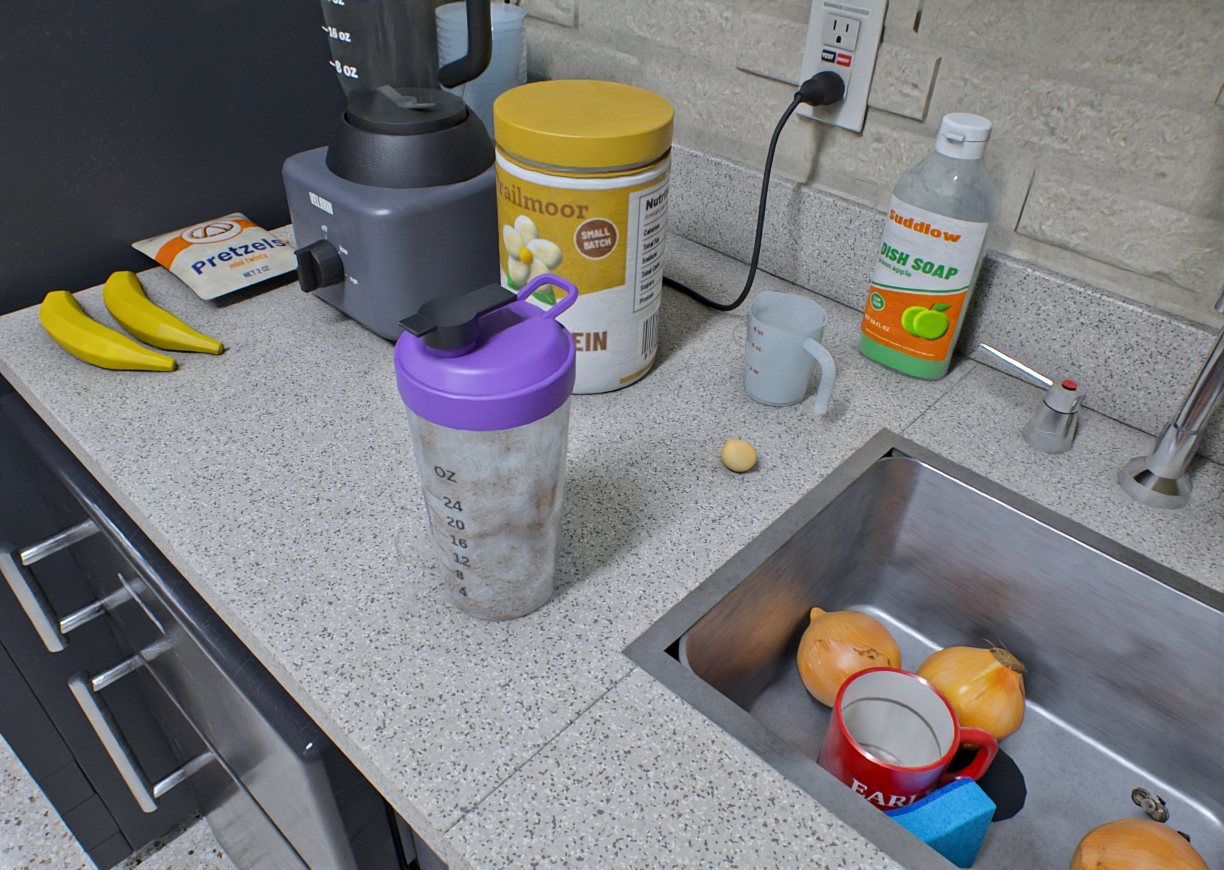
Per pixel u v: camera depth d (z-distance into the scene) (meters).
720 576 0.571
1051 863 0.593
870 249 0.820
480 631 0.528
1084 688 0.657
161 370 0.724
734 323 0.832
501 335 0.442
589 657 0.516
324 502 0.611
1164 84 0.624
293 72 0.920
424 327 0.408
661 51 0.913
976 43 0.696
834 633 0.654
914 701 0.605
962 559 0.686
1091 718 0.663
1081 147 0.677
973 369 0.787
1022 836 0.607
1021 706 0.624
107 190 0.835
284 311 0.814
